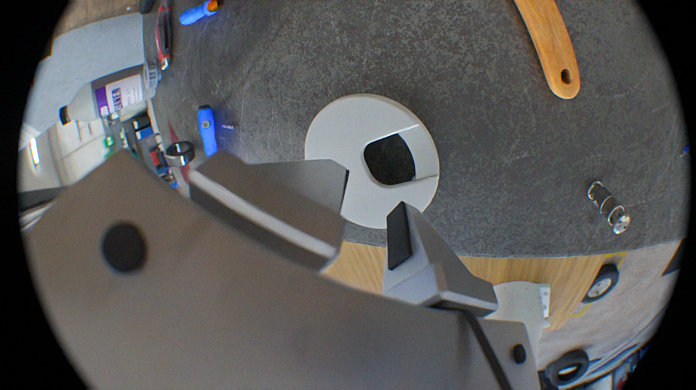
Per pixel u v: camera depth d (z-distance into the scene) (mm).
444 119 93
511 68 65
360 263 415
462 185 104
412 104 97
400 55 87
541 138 71
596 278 577
